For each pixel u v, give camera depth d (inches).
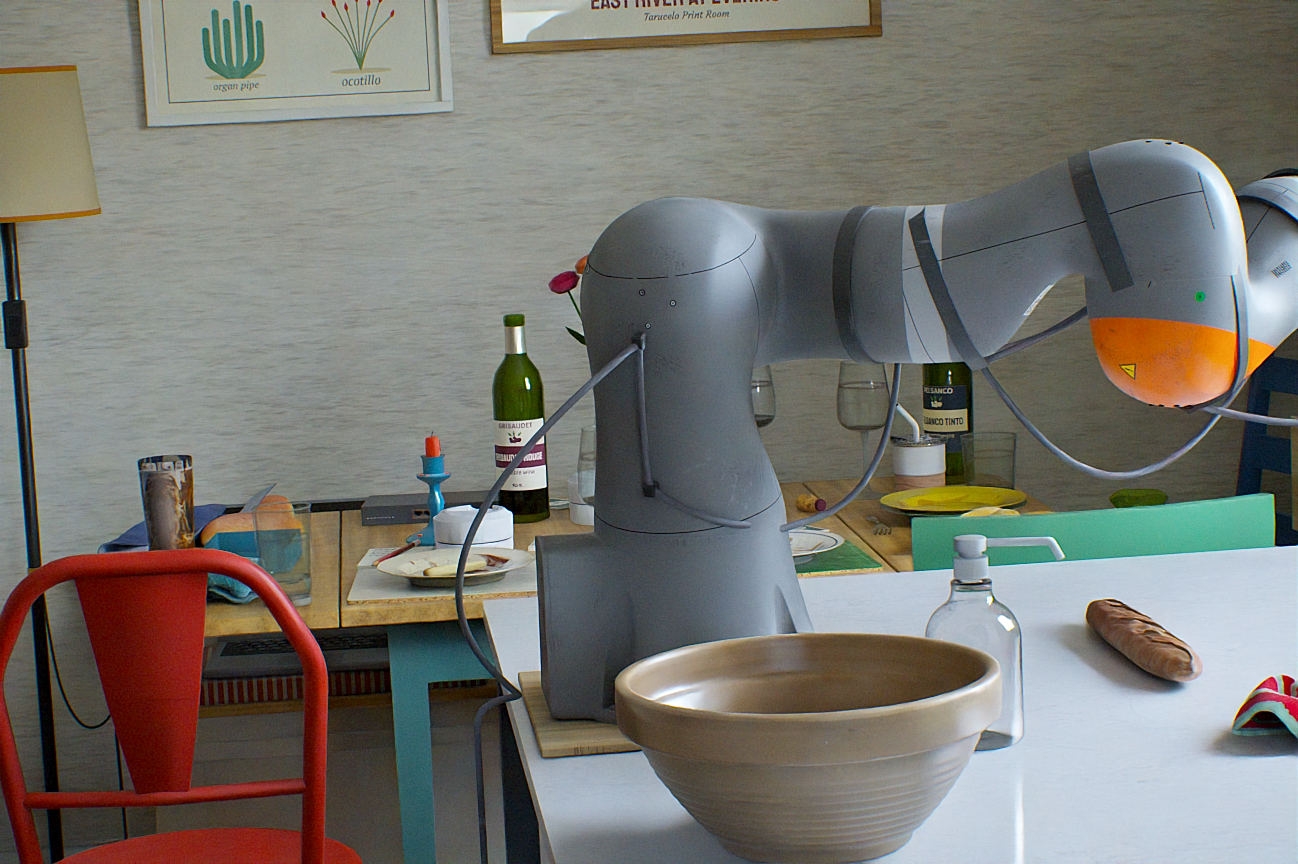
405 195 186.68
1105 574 122.09
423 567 147.31
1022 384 192.55
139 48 183.74
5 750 128.46
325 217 186.32
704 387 95.74
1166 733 94.36
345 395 187.91
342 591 145.02
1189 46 190.83
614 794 90.00
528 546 155.53
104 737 189.09
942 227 95.64
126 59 183.74
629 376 95.91
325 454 188.26
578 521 161.85
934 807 81.85
